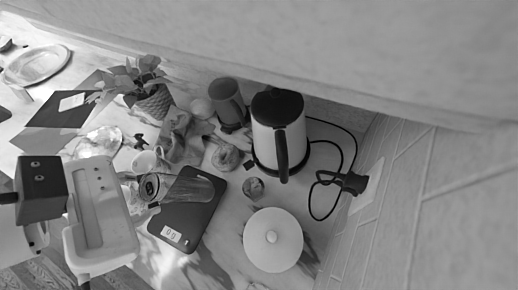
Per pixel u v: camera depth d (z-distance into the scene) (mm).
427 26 74
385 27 80
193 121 699
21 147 805
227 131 649
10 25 1342
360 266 212
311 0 84
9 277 1529
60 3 186
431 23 73
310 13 88
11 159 784
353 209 319
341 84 111
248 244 370
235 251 501
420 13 72
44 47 1132
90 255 258
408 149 209
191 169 614
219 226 537
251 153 600
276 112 404
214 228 536
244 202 556
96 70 984
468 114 114
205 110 670
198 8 115
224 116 617
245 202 556
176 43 151
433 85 90
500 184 94
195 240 512
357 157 542
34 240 257
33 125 856
